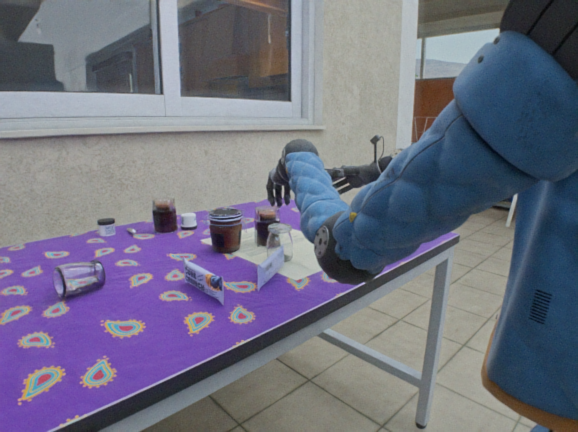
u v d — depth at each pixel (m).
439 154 0.280
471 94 0.235
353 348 1.577
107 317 0.678
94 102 1.341
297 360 1.841
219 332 0.636
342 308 0.808
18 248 1.053
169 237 1.172
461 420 1.423
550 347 0.300
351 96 2.242
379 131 2.511
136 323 0.659
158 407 0.521
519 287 0.318
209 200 1.686
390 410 1.495
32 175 1.185
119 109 1.409
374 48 2.317
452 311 2.313
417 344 1.964
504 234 3.971
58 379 0.501
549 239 0.292
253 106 1.897
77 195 1.297
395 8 2.401
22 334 0.609
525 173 0.244
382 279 0.890
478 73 0.231
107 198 1.373
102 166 1.339
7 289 0.781
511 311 0.329
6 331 0.616
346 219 0.396
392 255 0.375
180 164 1.555
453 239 1.177
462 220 0.309
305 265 0.943
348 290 0.800
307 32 2.003
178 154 1.541
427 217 0.315
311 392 1.611
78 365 0.535
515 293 0.326
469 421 1.415
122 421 0.484
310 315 0.716
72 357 0.553
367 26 2.232
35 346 0.577
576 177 0.273
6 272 0.874
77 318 0.670
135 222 1.351
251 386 1.649
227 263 0.955
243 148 1.763
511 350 0.329
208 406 1.521
